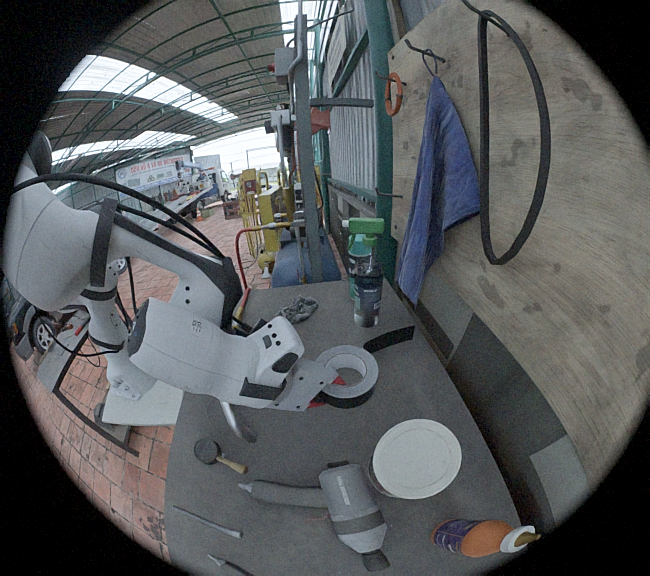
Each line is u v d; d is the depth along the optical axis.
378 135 0.651
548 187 0.131
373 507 0.140
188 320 0.165
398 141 0.467
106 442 0.409
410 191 0.471
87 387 0.703
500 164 0.194
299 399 0.272
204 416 0.293
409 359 0.425
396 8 0.194
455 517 0.111
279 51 0.412
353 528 0.108
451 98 0.229
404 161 0.465
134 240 0.141
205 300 0.230
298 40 0.305
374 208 1.384
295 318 0.556
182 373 0.140
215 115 6.144
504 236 0.220
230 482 0.185
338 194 2.439
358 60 0.981
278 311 0.599
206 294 0.232
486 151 0.179
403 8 0.293
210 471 0.194
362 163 1.501
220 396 0.175
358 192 1.491
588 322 0.094
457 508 0.126
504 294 0.231
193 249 3.754
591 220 0.084
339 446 0.267
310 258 0.705
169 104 3.328
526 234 0.152
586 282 0.100
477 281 0.289
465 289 0.323
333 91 1.819
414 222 0.331
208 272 0.234
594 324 0.086
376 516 0.126
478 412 0.407
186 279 0.222
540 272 0.166
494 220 0.234
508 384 0.320
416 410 0.314
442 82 0.227
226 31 1.352
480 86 0.132
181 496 0.124
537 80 0.058
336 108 2.071
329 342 0.487
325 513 0.157
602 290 0.078
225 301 0.252
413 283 0.363
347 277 2.426
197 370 0.150
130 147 4.664
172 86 2.480
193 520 0.088
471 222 0.285
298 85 0.413
